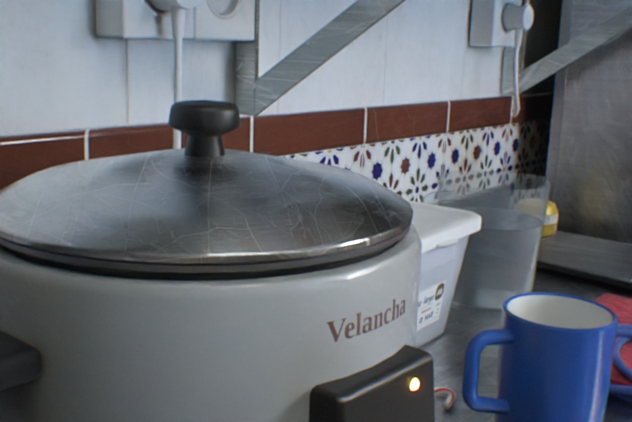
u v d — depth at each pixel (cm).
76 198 39.4
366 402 38.0
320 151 93.3
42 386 37.3
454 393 64.8
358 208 41.3
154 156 45.3
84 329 35.7
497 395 59.9
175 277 36.3
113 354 35.6
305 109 90.2
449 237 72.0
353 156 98.5
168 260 35.1
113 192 39.8
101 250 35.4
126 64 70.4
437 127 111.4
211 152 45.3
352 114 95.6
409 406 40.8
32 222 38.1
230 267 35.6
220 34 73.0
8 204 40.8
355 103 97.4
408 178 109.1
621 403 65.6
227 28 73.6
